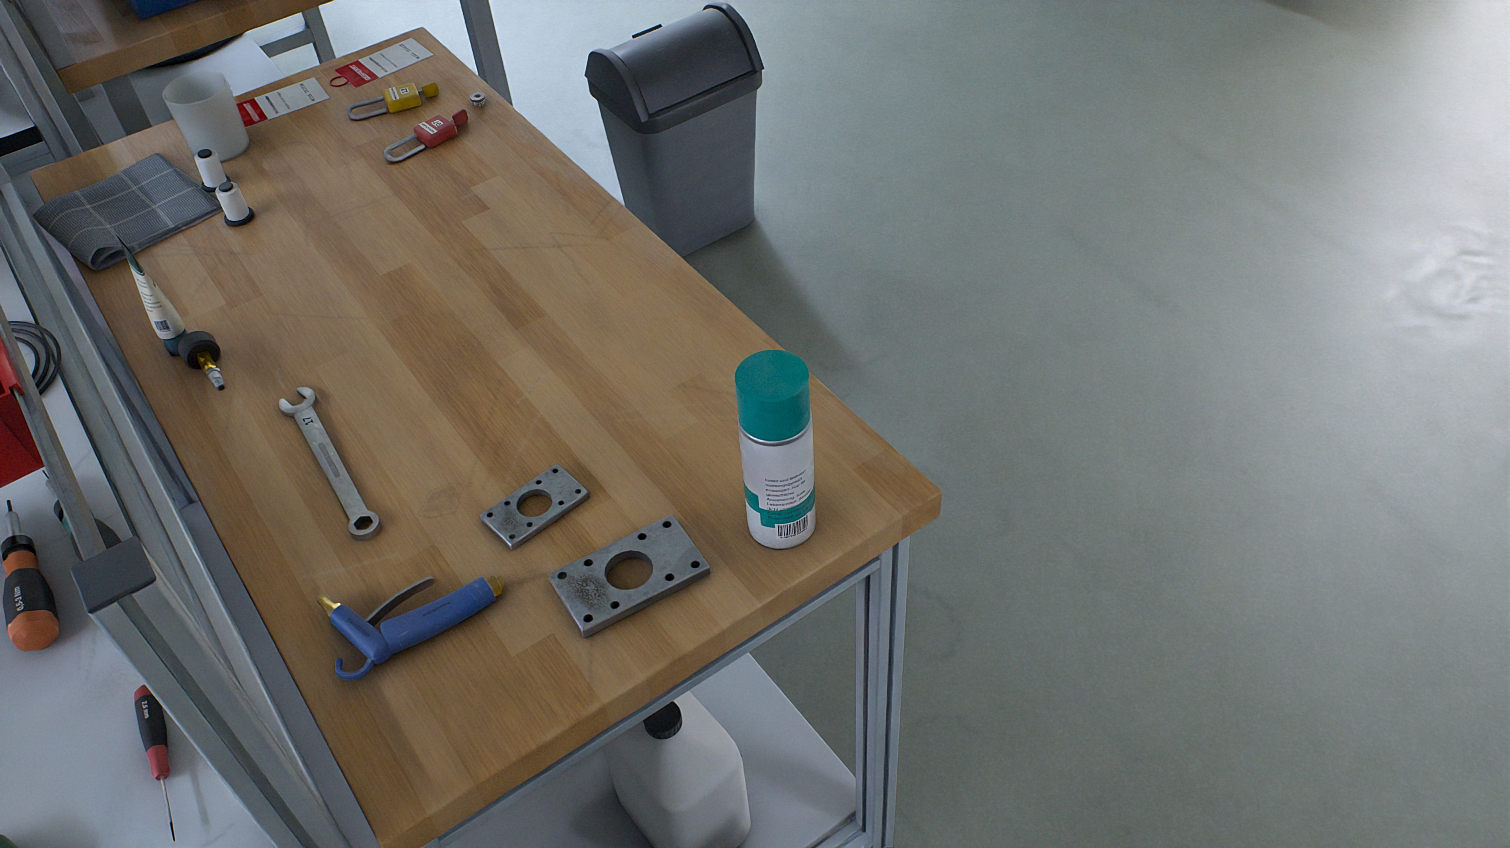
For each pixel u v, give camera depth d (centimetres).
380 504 122.2
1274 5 340.8
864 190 294.1
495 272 146.3
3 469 93.6
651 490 121.3
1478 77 310.6
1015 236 278.7
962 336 257.1
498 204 155.6
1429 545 213.6
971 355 253.1
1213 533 218.2
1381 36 326.5
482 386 133.0
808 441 106.6
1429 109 302.4
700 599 111.9
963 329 258.6
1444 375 241.0
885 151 304.6
